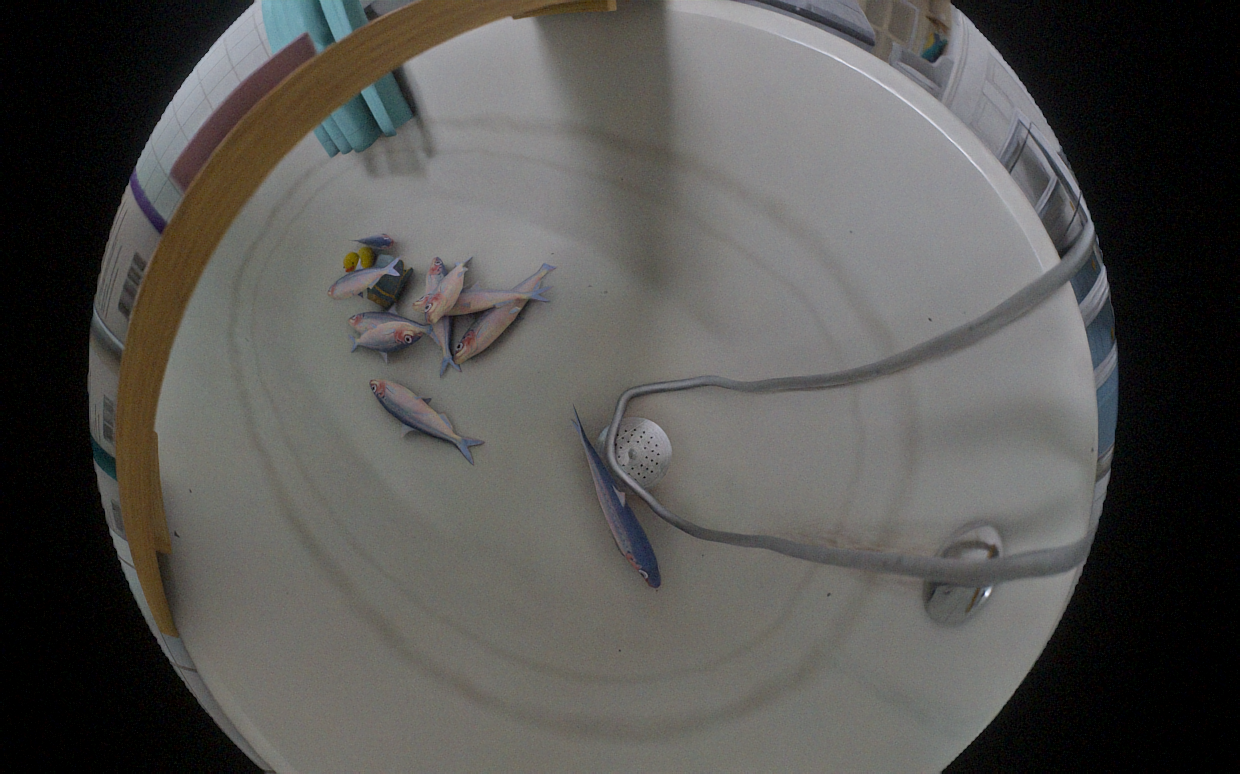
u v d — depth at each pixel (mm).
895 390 230
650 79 241
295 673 74
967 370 140
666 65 216
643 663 250
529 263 554
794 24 108
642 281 509
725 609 291
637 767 107
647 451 430
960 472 132
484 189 564
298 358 529
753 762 85
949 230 124
